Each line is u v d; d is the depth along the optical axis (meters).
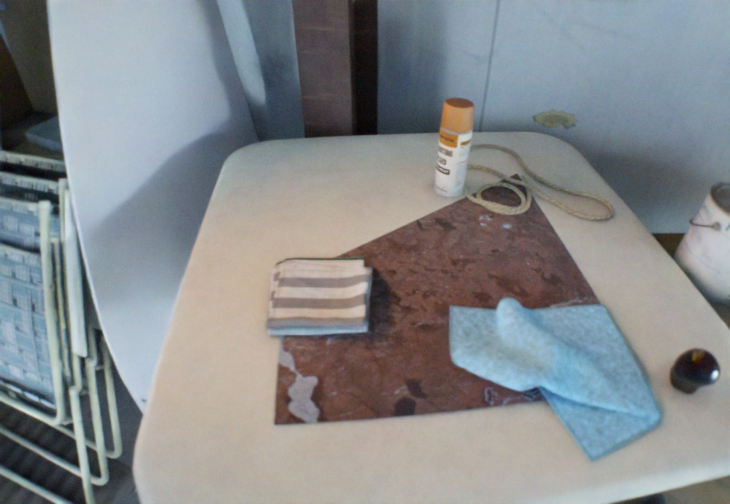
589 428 0.495
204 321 0.640
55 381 0.926
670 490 0.487
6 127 1.432
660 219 1.329
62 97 0.801
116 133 0.948
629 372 0.549
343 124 1.166
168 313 1.168
